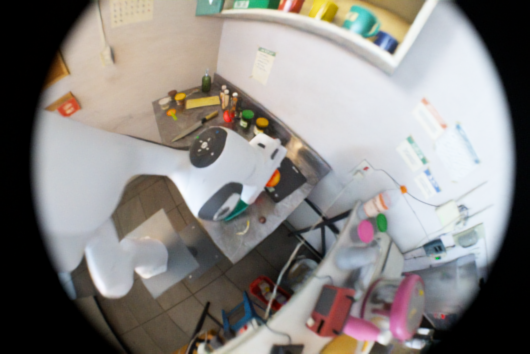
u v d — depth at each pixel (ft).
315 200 2.849
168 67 2.042
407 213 1.343
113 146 0.231
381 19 0.572
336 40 0.974
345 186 1.978
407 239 1.400
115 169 0.228
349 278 1.134
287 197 1.982
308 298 0.935
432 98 0.642
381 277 1.161
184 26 1.501
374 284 1.037
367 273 1.187
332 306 0.702
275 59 1.878
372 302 0.783
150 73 1.778
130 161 0.356
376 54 0.550
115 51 0.761
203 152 0.573
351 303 0.640
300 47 1.489
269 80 2.208
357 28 0.547
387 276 1.174
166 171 0.711
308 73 1.666
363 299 0.938
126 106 1.755
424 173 1.007
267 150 1.013
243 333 0.611
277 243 4.009
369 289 1.013
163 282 1.017
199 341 0.696
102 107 1.184
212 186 0.643
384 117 1.226
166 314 1.423
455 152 0.576
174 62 2.064
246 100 2.719
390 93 1.029
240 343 0.499
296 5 0.729
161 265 1.085
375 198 1.510
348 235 1.510
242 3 0.926
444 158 0.723
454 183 0.639
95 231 0.323
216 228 1.444
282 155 1.348
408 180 1.232
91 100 0.854
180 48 1.890
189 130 2.103
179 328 1.281
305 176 2.307
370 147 1.544
